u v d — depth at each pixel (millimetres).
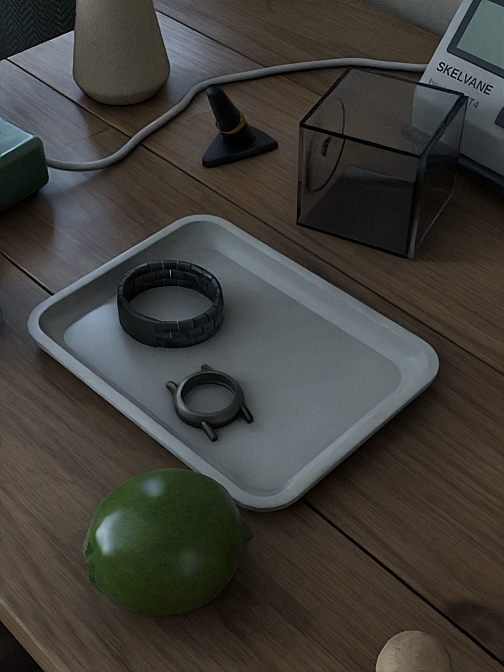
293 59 800
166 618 445
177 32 833
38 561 467
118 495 425
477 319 582
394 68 783
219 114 673
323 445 510
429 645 366
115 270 595
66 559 467
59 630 441
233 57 803
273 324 574
